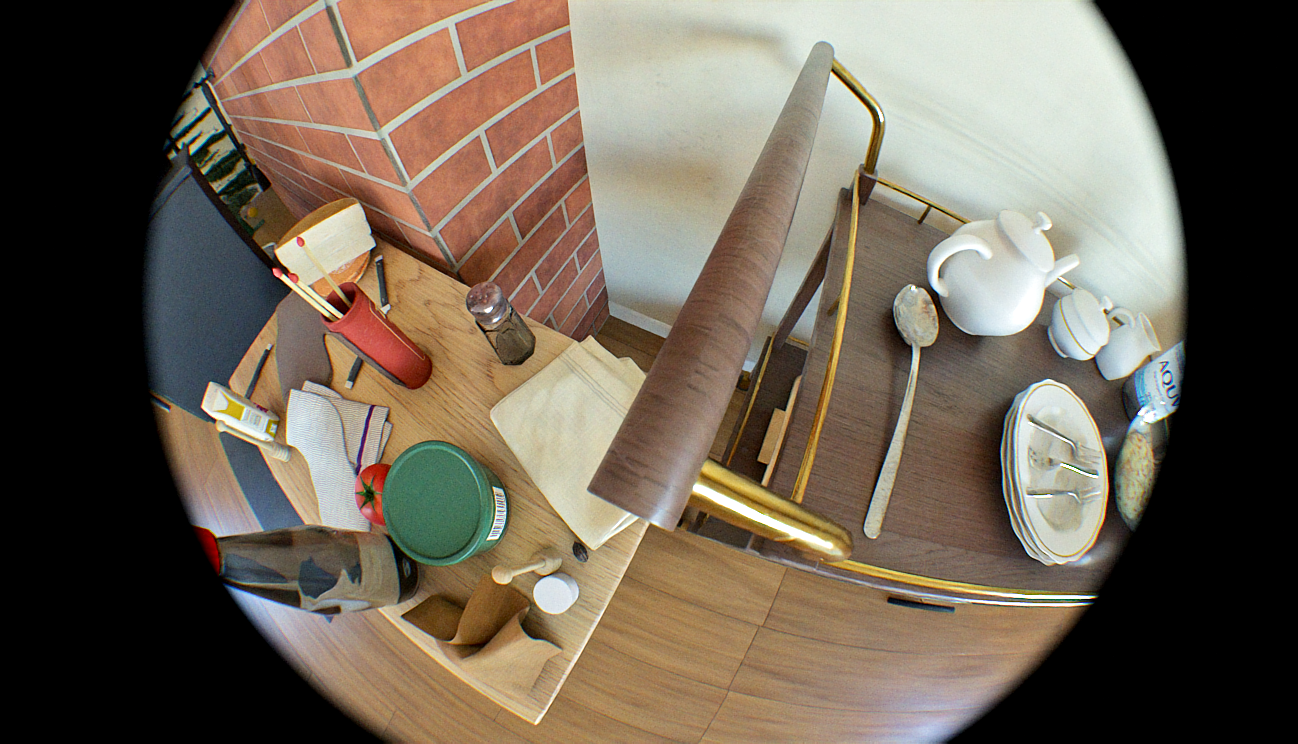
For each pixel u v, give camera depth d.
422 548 0.191
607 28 0.436
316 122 0.305
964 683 0.422
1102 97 0.174
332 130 0.304
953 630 0.545
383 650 0.489
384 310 0.370
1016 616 0.507
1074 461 0.194
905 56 0.305
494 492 0.243
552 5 0.393
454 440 0.297
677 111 0.511
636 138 0.584
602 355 0.353
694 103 0.489
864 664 0.541
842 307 0.277
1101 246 0.286
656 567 0.730
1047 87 0.221
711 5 0.361
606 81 0.513
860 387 0.279
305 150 0.401
